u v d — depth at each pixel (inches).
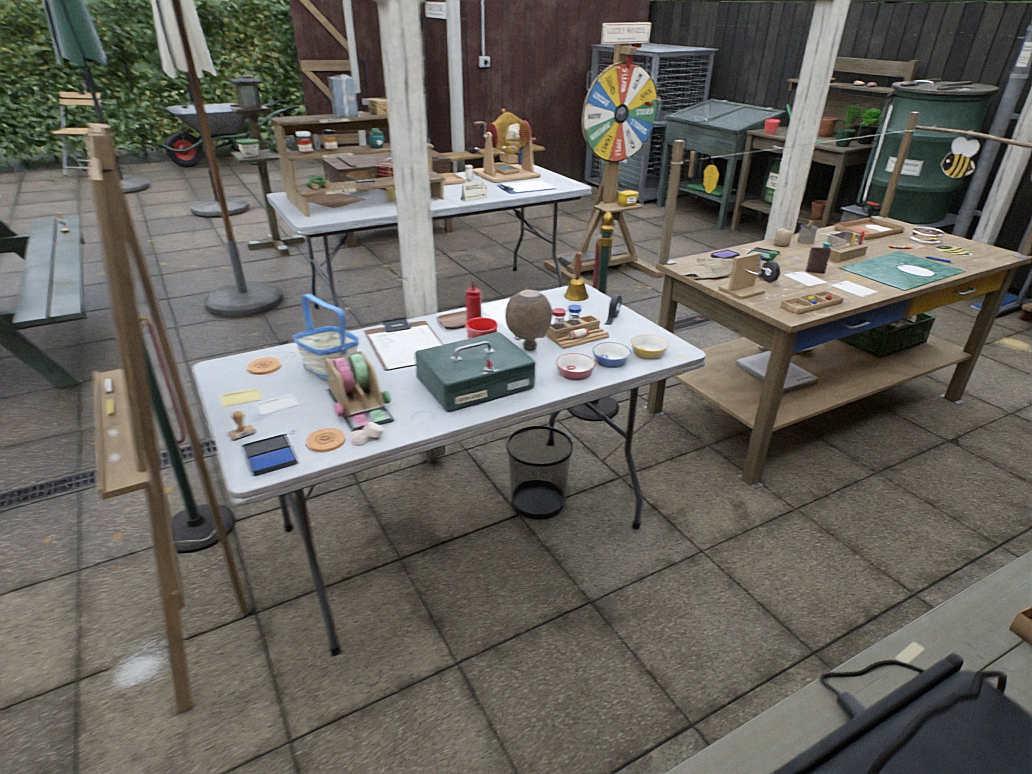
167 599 69.90
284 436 70.05
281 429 71.38
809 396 114.19
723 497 107.36
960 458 117.23
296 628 84.61
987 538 100.27
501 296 178.49
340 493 107.40
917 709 22.43
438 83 254.46
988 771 20.68
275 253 205.99
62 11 232.91
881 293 103.51
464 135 253.34
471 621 85.69
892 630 85.37
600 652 81.84
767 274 107.15
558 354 86.91
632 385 82.43
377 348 87.42
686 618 86.44
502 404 76.12
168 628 70.95
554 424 125.23
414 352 86.54
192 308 169.58
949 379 141.35
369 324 162.53
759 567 94.30
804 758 21.03
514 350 79.64
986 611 45.22
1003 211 166.32
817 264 110.37
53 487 108.41
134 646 82.36
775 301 100.61
